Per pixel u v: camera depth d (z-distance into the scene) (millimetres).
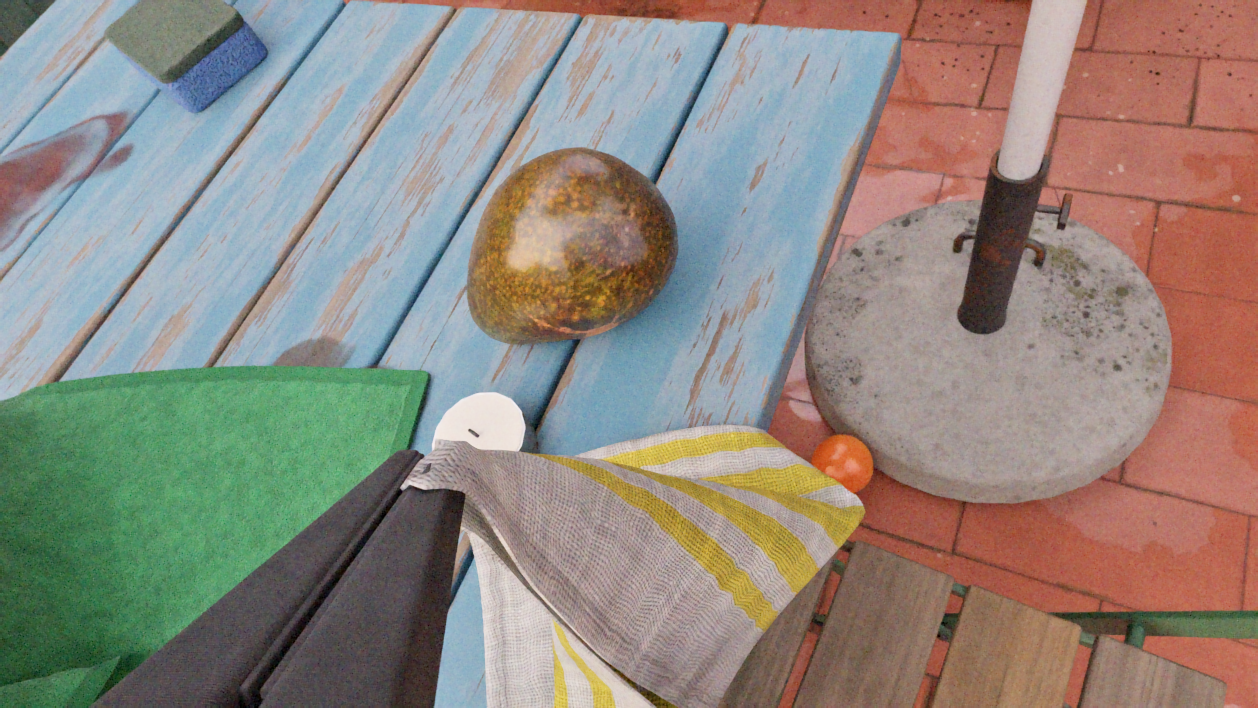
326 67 485
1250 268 1023
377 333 367
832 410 1025
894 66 377
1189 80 1187
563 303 284
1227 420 940
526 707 266
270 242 418
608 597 177
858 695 475
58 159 510
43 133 532
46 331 429
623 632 186
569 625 164
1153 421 939
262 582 97
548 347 338
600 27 436
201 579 322
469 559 303
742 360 311
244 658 83
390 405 341
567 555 162
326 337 374
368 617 89
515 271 282
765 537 224
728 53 400
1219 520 891
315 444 340
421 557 102
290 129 463
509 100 425
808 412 1081
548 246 274
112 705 77
